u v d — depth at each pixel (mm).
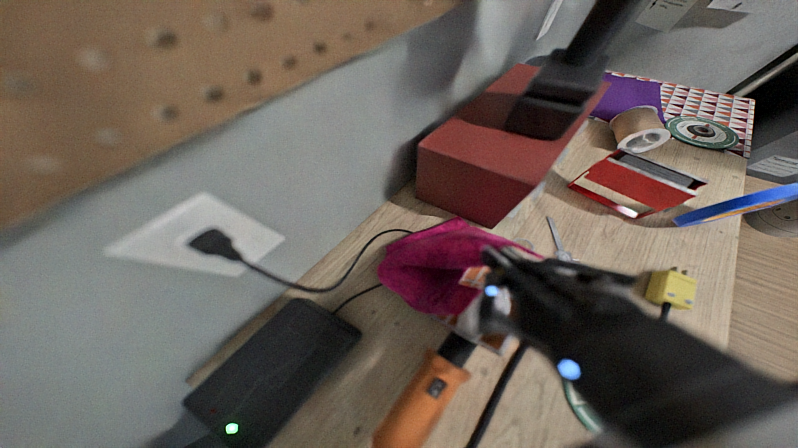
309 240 315
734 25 639
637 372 95
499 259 207
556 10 508
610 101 587
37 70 74
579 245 382
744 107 580
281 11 114
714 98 602
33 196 90
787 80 924
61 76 78
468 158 280
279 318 282
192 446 318
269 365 252
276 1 110
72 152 90
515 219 411
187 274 195
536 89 247
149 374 236
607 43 227
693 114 567
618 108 570
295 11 118
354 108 225
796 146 767
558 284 164
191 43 97
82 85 83
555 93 243
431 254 289
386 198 438
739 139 516
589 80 233
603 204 425
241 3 101
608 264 364
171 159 136
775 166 837
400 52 226
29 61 72
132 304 174
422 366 252
